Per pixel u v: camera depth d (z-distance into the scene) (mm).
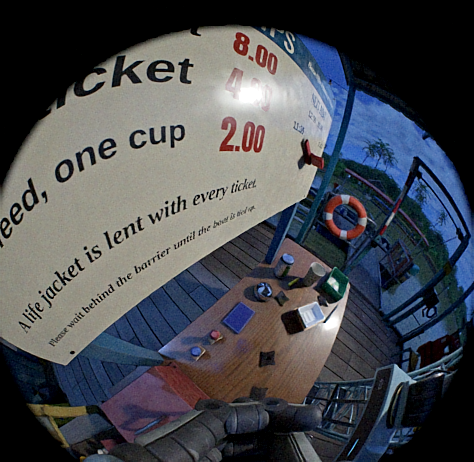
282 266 582
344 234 1415
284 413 54
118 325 1103
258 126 102
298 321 502
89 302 84
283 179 226
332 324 516
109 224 73
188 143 77
